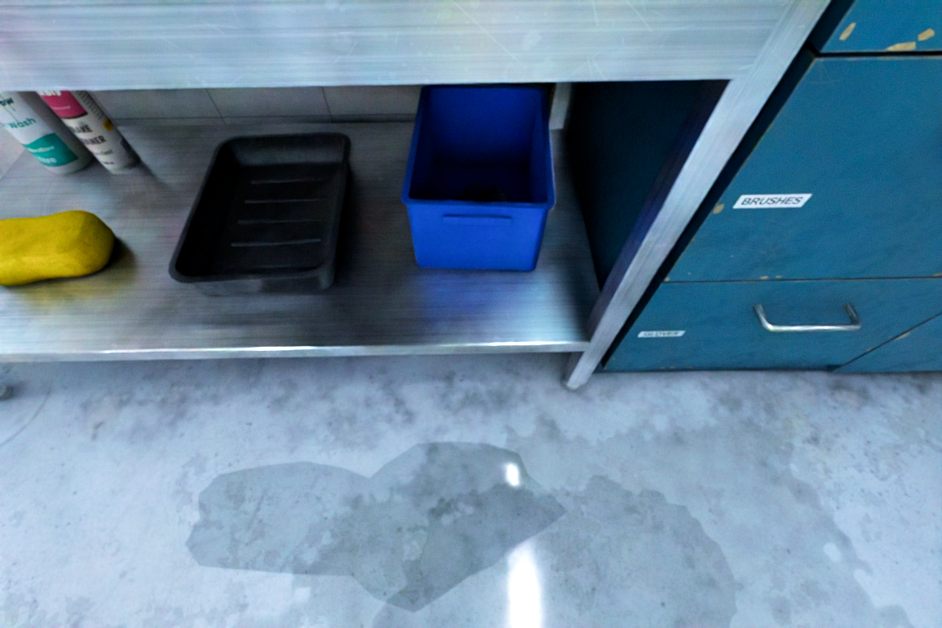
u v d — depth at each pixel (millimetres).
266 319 647
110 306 661
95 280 688
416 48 249
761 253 474
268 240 725
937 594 625
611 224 688
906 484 705
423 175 703
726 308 577
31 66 254
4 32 238
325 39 244
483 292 670
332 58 253
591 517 682
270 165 823
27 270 660
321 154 816
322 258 704
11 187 805
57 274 676
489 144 795
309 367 825
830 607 618
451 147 805
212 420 771
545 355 835
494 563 650
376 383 806
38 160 846
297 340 627
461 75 264
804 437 747
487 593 630
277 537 670
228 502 698
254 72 260
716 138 324
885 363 752
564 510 688
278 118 922
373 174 818
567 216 756
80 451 743
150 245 727
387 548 661
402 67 259
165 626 611
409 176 591
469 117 749
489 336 629
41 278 681
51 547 665
